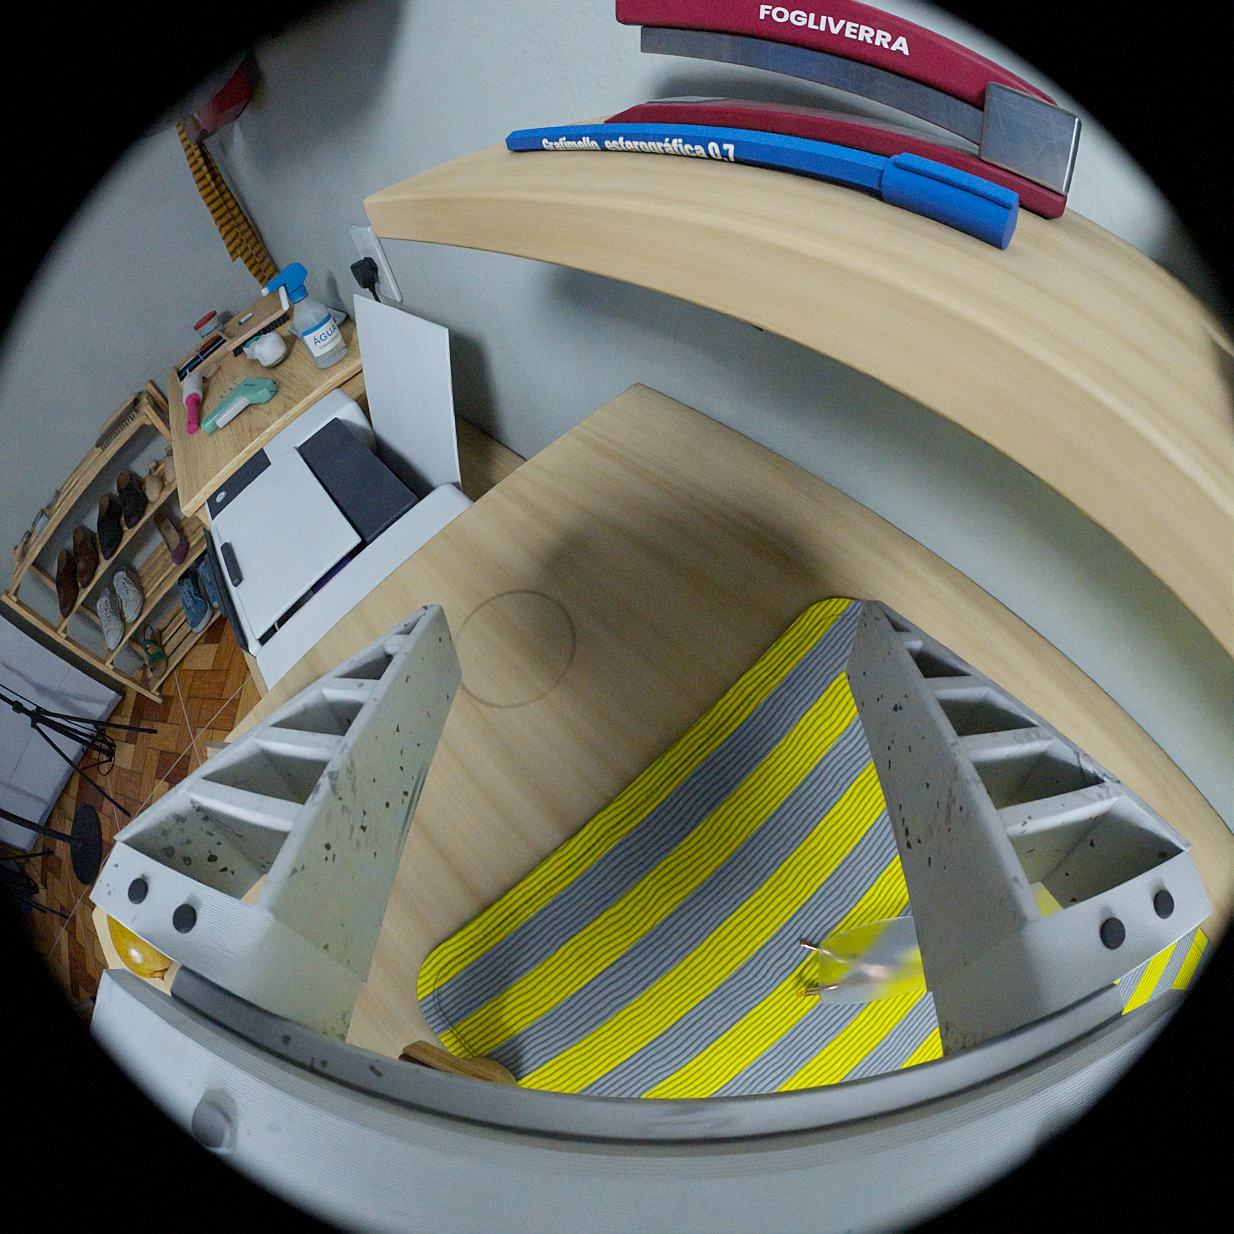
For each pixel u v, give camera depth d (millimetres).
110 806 1134
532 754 229
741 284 66
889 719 84
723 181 71
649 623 255
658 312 289
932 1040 135
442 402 432
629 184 73
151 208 640
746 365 272
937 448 213
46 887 939
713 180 71
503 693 246
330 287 747
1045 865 59
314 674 264
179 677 1365
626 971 173
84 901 934
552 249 88
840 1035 146
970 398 52
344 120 302
